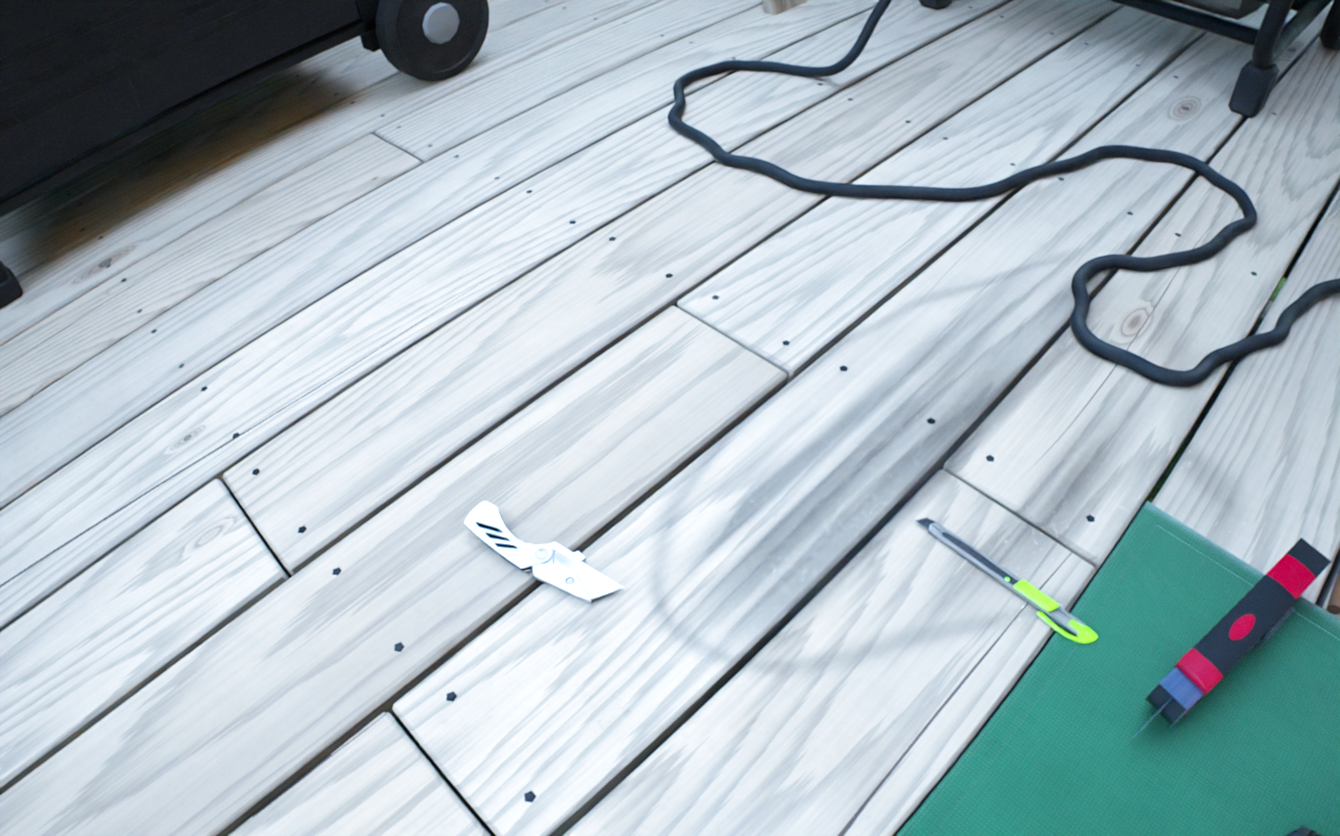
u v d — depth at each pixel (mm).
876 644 526
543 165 956
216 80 951
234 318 821
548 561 583
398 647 554
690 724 503
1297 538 537
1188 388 644
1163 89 999
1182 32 1126
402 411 706
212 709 531
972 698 494
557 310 775
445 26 1094
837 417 658
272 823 475
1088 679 490
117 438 720
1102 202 828
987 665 507
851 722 493
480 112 1068
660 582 573
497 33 1260
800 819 457
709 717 505
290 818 477
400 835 468
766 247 811
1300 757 436
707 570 576
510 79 1130
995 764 463
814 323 732
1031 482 598
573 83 1100
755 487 620
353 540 619
